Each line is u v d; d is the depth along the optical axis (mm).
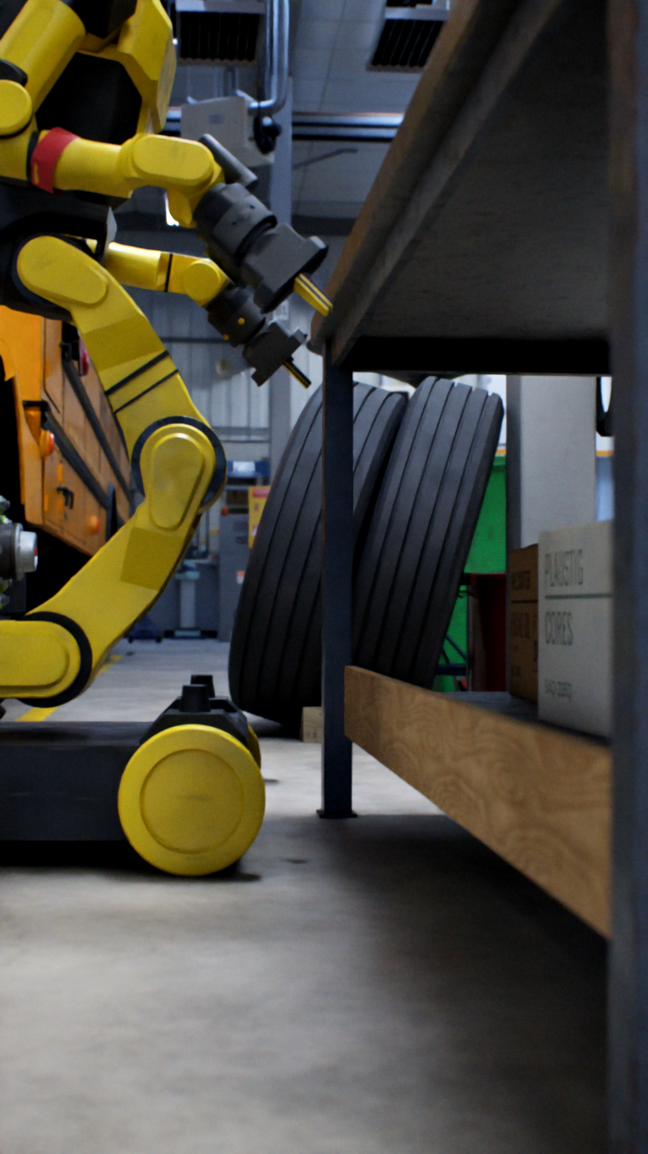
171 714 2110
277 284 1990
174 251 23271
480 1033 1293
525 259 2049
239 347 23329
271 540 4091
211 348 23292
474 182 1680
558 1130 1049
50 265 2254
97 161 2017
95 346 2274
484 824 1421
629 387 847
